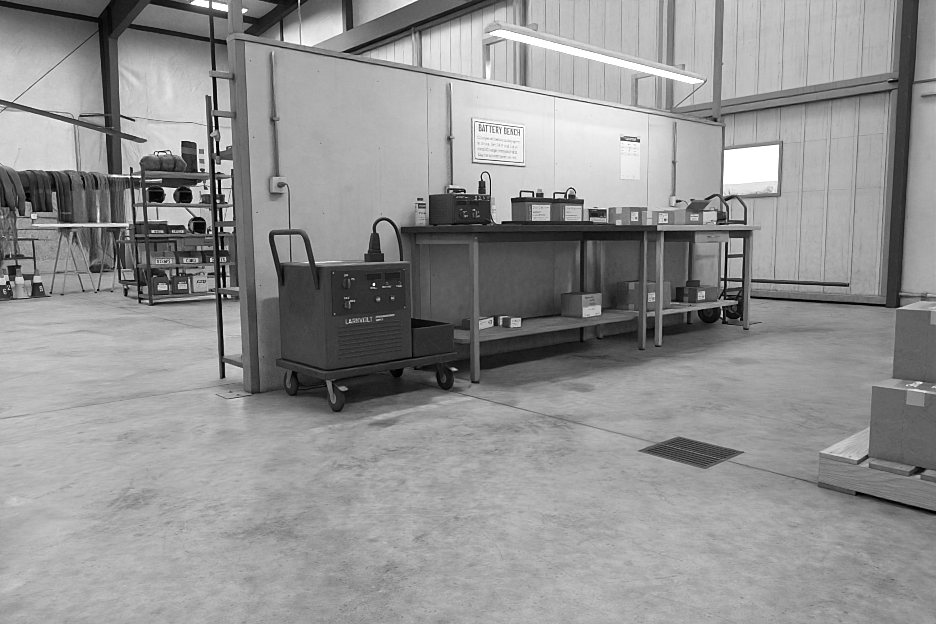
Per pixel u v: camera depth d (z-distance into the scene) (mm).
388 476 2520
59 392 3964
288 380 3794
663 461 2652
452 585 1731
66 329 6732
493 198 4770
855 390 3795
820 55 8285
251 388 3863
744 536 1991
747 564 1823
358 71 4153
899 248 7703
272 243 3622
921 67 7542
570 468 2584
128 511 2223
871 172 7974
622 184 5907
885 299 7899
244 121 3720
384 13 14784
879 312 7389
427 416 3349
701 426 3124
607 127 5718
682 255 6589
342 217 4158
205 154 20029
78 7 17282
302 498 2317
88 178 12231
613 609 1612
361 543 1973
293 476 2531
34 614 1618
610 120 5737
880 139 7877
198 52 19688
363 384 4087
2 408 3602
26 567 1851
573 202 4700
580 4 10882
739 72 9048
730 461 2642
